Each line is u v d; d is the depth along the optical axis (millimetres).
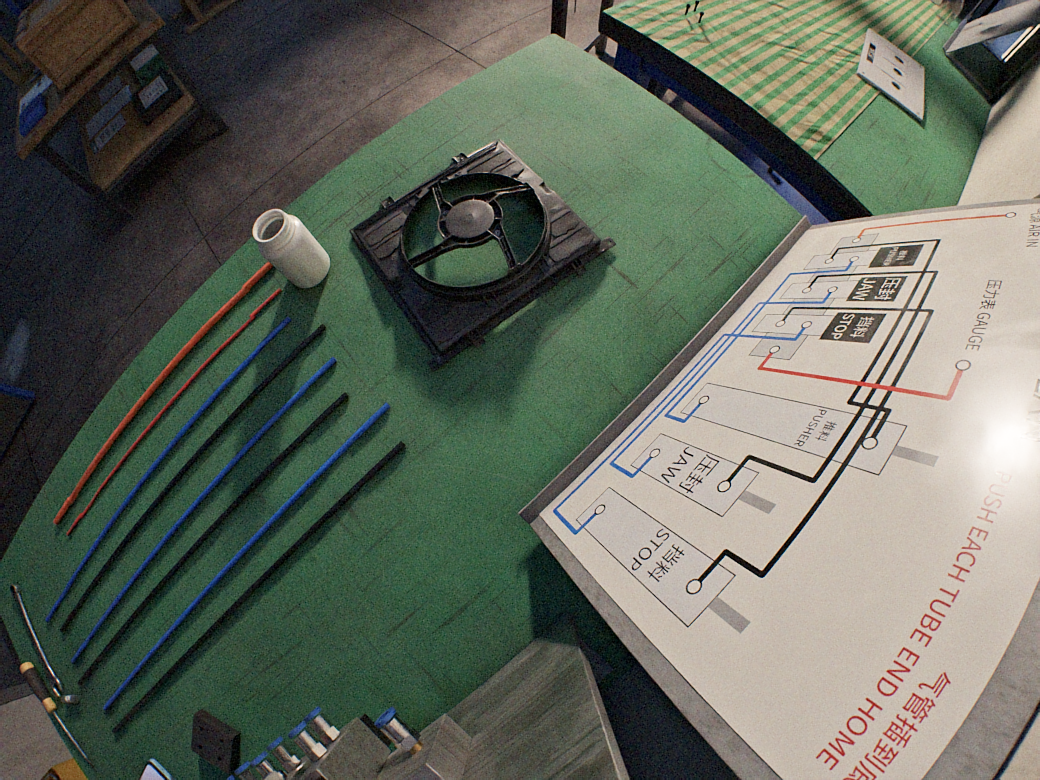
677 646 181
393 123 1420
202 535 344
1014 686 71
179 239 1323
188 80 1135
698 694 155
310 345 392
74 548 338
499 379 385
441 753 198
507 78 470
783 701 129
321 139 1410
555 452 372
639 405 365
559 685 222
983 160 440
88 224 1363
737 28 510
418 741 208
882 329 237
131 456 364
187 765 289
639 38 506
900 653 111
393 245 400
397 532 355
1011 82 482
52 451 1135
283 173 1376
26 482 1101
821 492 191
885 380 209
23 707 787
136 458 364
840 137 464
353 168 438
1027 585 88
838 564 157
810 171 469
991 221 212
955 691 86
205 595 333
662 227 421
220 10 1693
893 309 241
